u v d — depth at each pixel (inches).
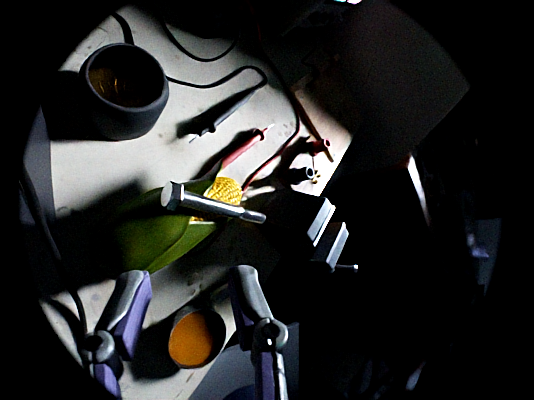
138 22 7.83
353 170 24.91
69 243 5.96
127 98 6.21
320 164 13.84
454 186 48.29
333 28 15.98
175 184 5.36
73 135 6.28
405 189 23.47
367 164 23.33
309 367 27.64
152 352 7.01
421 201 23.77
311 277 52.73
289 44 14.26
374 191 26.17
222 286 8.54
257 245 10.51
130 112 5.76
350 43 16.15
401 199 24.61
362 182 26.34
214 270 8.96
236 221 9.91
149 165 7.81
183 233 5.99
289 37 12.91
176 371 7.40
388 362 76.57
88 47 6.55
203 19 8.79
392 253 31.32
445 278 24.12
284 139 12.64
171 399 7.05
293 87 12.98
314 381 22.13
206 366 8.16
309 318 32.09
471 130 41.40
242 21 9.97
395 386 53.88
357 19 14.55
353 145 22.72
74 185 6.22
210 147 9.51
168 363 7.28
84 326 5.68
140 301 3.10
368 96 18.41
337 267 11.05
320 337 29.82
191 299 8.20
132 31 7.67
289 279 51.76
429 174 37.30
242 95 10.54
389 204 26.09
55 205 5.81
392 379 87.92
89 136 6.60
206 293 8.57
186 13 9.11
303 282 54.74
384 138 20.25
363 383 70.00
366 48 15.76
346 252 37.80
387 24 13.63
